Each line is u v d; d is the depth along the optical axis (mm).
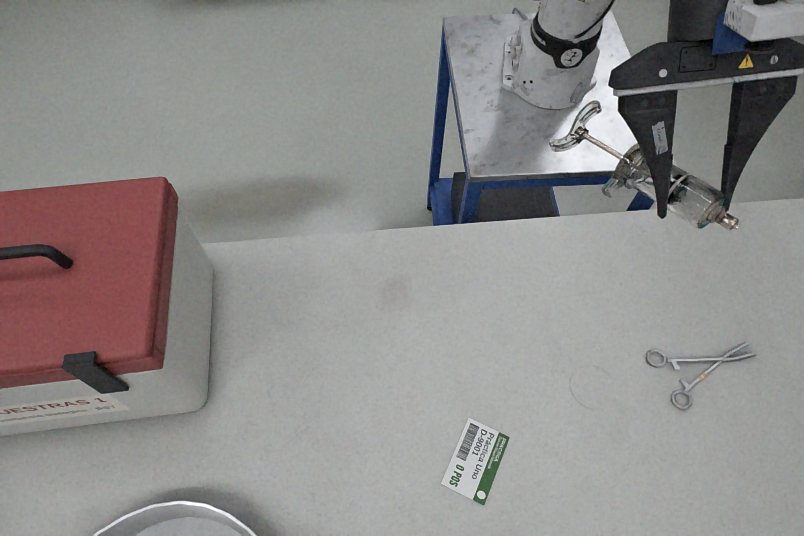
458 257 786
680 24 379
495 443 651
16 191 598
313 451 646
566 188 1806
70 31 2200
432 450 648
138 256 556
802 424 667
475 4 2311
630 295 756
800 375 699
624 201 1780
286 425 661
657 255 790
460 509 615
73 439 651
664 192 432
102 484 625
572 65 960
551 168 960
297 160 1860
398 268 776
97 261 553
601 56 1114
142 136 1911
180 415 667
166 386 580
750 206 837
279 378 691
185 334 616
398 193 1790
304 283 762
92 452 643
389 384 689
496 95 1053
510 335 724
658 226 817
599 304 749
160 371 550
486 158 971
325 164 1851
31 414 596
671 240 804
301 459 641
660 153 417
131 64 2102
